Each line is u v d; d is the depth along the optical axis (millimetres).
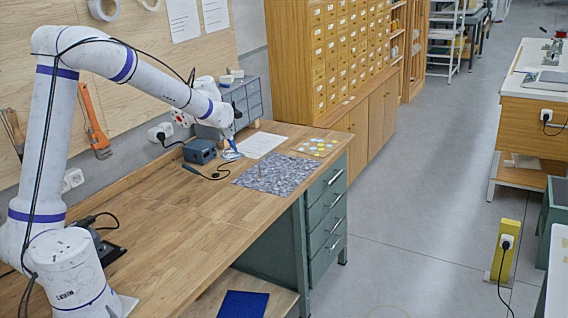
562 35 3954
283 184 1954
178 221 1749
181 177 2086
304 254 2201
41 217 1230
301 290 2305
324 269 2428
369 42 3595
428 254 2814
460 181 3604
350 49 3279
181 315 2237
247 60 2724
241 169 2119
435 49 6073
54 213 1257
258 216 1744
